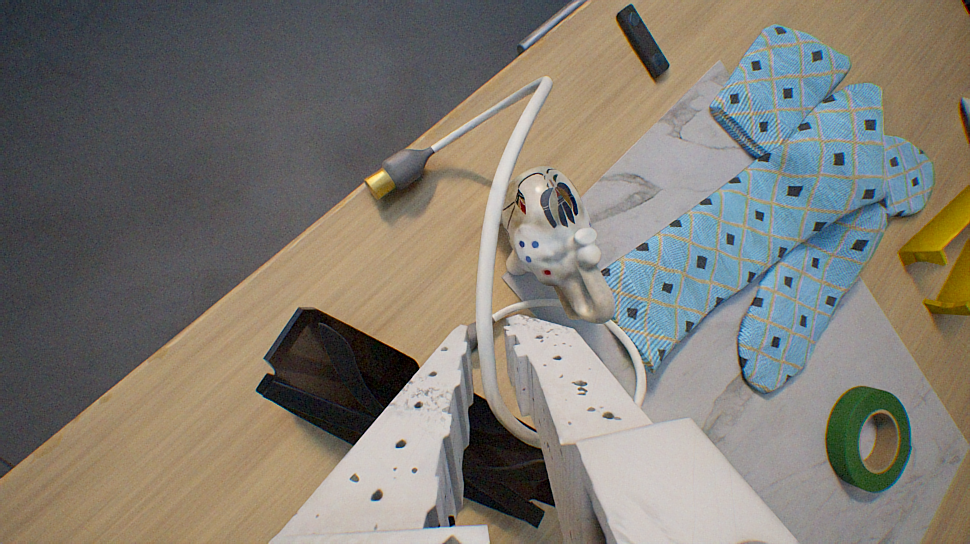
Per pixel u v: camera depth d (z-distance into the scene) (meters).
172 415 0.167
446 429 0.072
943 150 0.339
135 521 0.163
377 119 1.071
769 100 0.262
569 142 0.228
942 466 0.325
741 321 0.262
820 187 0.251
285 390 0.150
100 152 0.886
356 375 0.160
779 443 0.270
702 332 0.252
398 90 1.090
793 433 0.274
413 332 0.199
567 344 0.093
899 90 0.322
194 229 0.937
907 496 0.310
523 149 0.219
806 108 0.266
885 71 0.317
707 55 0.261
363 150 1.058
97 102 0.886
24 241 0.842
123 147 0.899
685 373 0.247
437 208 0.204
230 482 0.173
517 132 0.103
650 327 0.229
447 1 1.138
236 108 0.969
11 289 0.834
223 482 0.172
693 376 0.249
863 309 0.300
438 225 0.204
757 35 0.276
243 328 0.176
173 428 0.167
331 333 0.158
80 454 0.158
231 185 0.962
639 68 0.245
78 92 0.876
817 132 0.247
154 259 0.911
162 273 0.915
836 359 0.289
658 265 0.232
